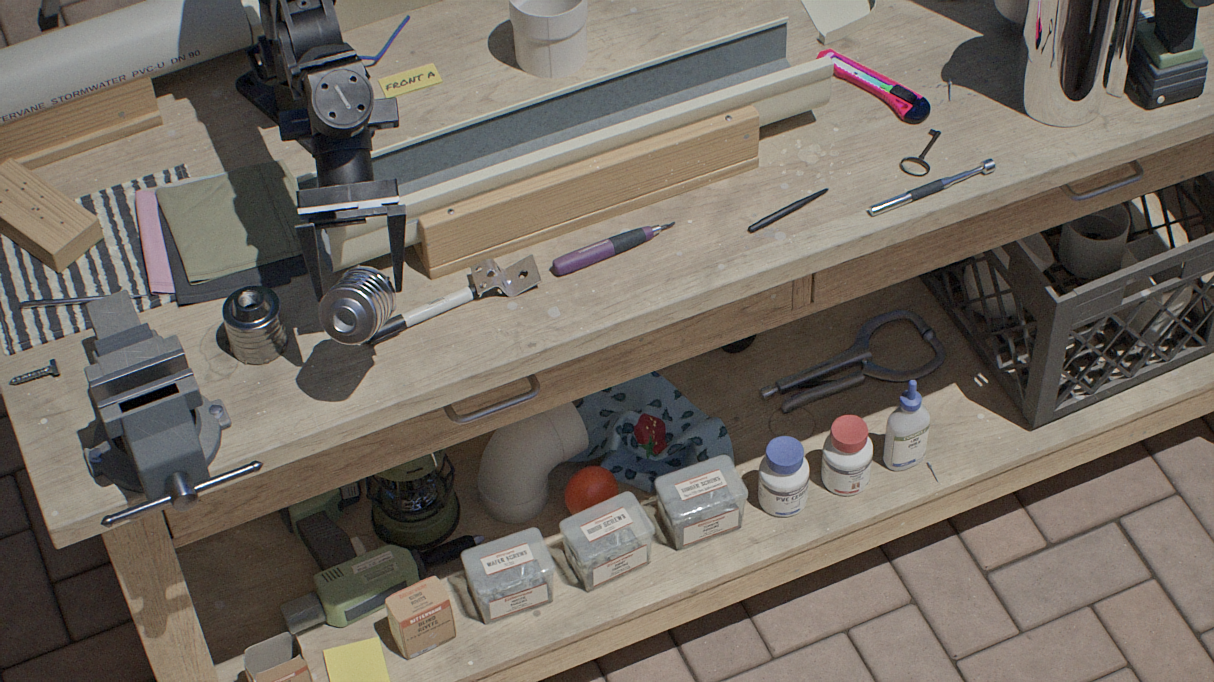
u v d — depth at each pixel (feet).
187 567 9.817
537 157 7.771
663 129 7.931
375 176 8.000
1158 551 10.734
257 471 7.169
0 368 7.680
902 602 10.571
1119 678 10.316
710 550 9.867
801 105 8.173
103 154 8.295
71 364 7.688
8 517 10.863
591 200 7.960
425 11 8.746
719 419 9.994
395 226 7.088
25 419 7.545
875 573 10.664
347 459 8.011
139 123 8.325
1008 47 8.618
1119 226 10.739
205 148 8.306
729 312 8.356
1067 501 10.910
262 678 9.163
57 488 7.371
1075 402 10.216
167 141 8.331
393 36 8.636
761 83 7.989
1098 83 8.216
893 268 8.602
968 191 8.157
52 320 7.790
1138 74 8.389
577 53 8.472
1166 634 10.454
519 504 9.852
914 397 9.780
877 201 8.126
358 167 7.060
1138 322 10.395
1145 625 10.485
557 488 10.067
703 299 7.909
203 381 7.639
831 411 10.322
